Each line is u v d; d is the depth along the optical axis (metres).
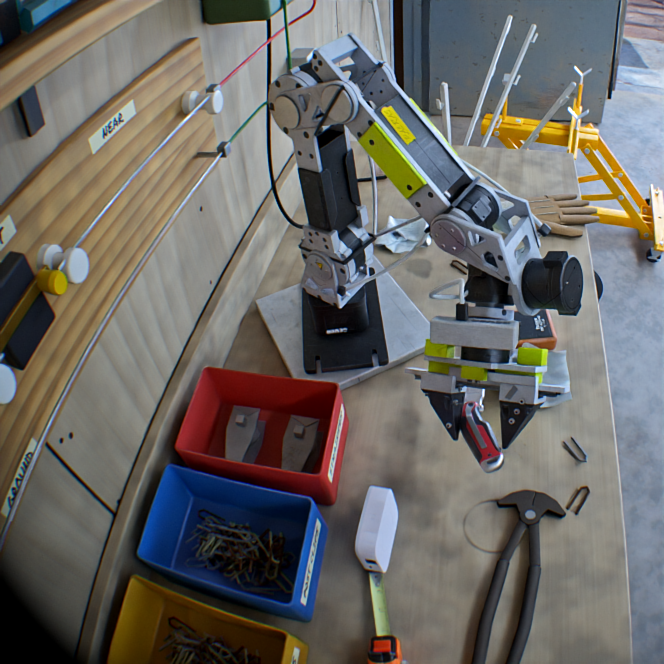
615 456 0.691
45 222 0.377
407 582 0.536
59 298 0.399
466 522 0.609
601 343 0.860
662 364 1.948
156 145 0.573
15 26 0.235
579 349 0.849
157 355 0.615
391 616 0.497
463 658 0.458
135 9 0.315
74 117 0.430
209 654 0.380
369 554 0.495
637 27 5.491
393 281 0.932
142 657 0.364
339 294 0.747
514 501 0.623
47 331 0.377
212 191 0.773
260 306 0.863
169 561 0.491
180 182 0.641
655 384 1.872
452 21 3.107
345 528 0.588
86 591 0.361
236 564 0.504
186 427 0.592
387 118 0.576
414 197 0.594
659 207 2.595
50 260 0.369
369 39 1.722
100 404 0.476
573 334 0.875
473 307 0.626
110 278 0.490
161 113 0.576
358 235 0.748
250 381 0.676
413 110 0.606
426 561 0.561
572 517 0.616
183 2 0.612
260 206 0.971
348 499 0.623
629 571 1.299
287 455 0.627
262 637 0.444
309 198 0.672
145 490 0.512
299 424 0.668
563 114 3.460
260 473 0.566
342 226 0.716
